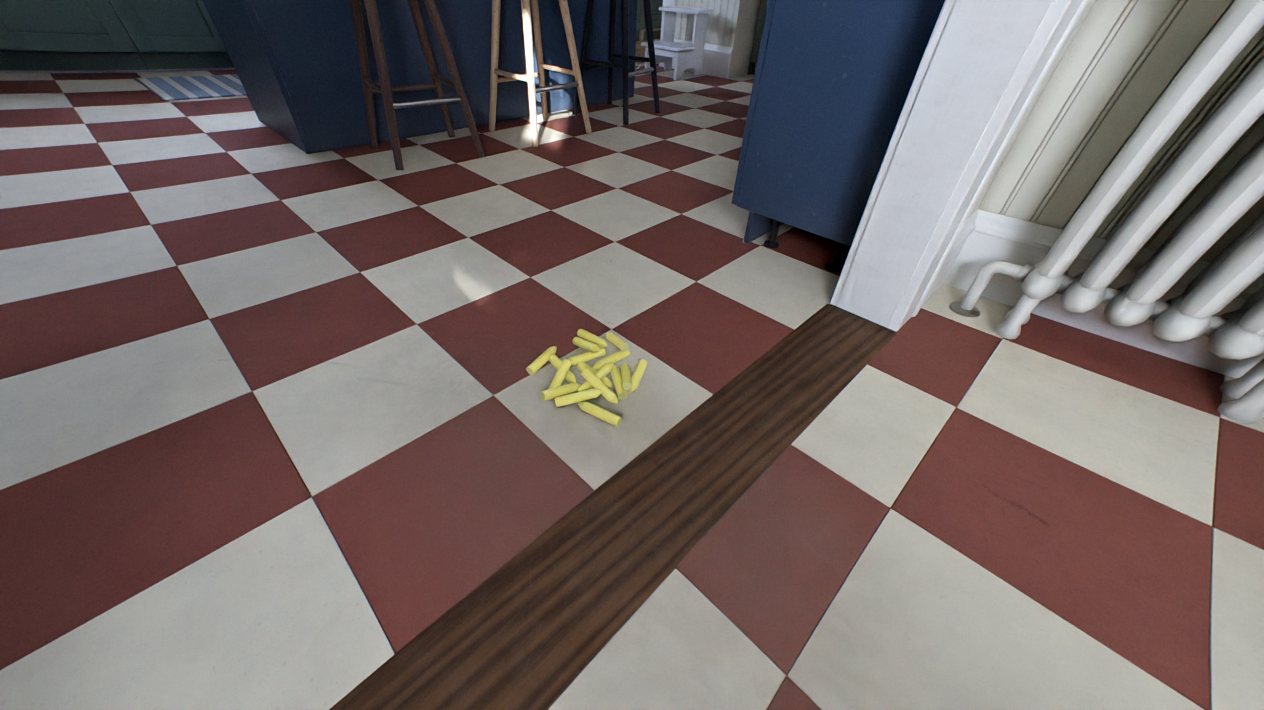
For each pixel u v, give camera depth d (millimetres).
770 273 1276
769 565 648
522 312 1102
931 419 870
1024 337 1075
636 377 910
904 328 1091
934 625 600
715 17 3425
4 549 660
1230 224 816
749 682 545
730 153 2107
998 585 642
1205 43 765
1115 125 955
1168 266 869
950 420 869
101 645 572
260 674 545
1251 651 606
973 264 1190
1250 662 597
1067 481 776
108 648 569
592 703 525
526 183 1755
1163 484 781
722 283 1228
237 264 1234
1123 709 550
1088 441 843
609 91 2743
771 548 667
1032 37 749
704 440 809
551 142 2168
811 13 1047
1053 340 1069
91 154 1792
